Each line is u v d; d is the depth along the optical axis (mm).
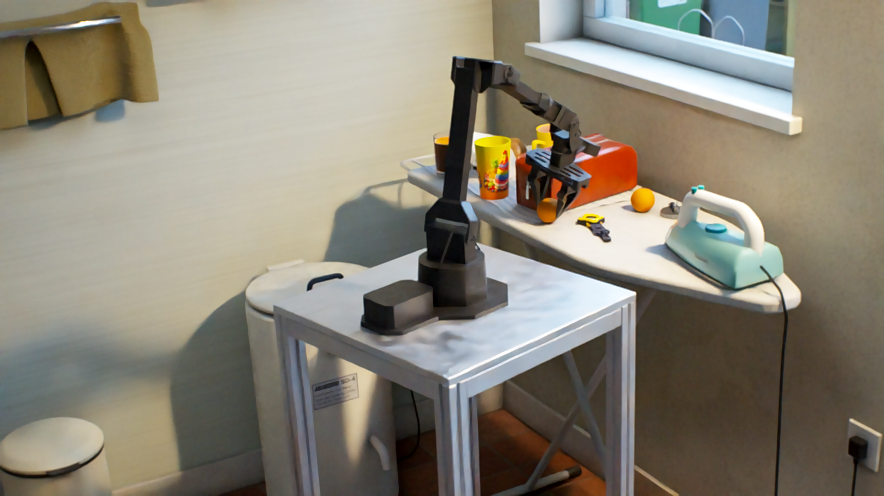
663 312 3085
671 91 2826
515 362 2233
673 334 3069
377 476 3231
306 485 2565
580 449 3535
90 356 3180
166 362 3289
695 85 2815
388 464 3140
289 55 3207
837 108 2448
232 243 3283
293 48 3206
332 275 3086
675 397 3118
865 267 2475
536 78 3343
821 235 2562
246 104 3189
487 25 3465
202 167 3180
